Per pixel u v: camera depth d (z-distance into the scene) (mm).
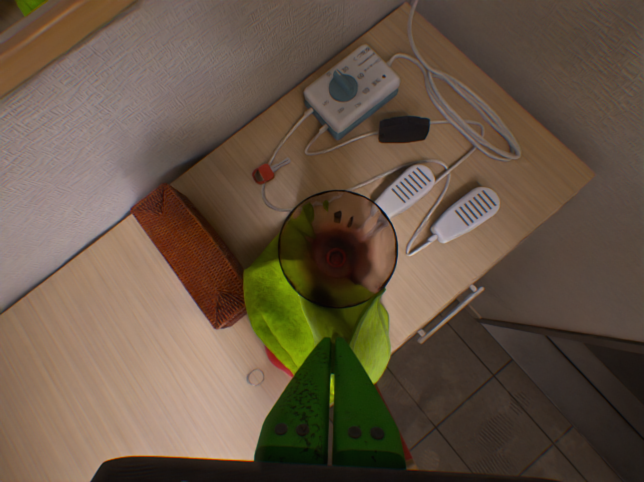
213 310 362
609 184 436
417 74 453
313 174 437
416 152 432
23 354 419
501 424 1206
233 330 406
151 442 388
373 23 488
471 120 431
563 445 1179
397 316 395
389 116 445
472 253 403
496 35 427
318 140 445
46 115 278
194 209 398
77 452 392
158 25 280
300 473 90
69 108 286
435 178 424
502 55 439
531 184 414
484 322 1210
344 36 466
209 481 89
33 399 407
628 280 520
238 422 385
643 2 292
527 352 1242
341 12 421
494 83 443
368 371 215
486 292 1027
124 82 301
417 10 506
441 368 1256
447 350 1267
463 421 1217
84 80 275
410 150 433
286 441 103
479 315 1226
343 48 488
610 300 585
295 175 438
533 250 675
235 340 403
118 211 443
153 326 414
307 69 470
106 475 93
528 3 370
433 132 436
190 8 287
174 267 375
